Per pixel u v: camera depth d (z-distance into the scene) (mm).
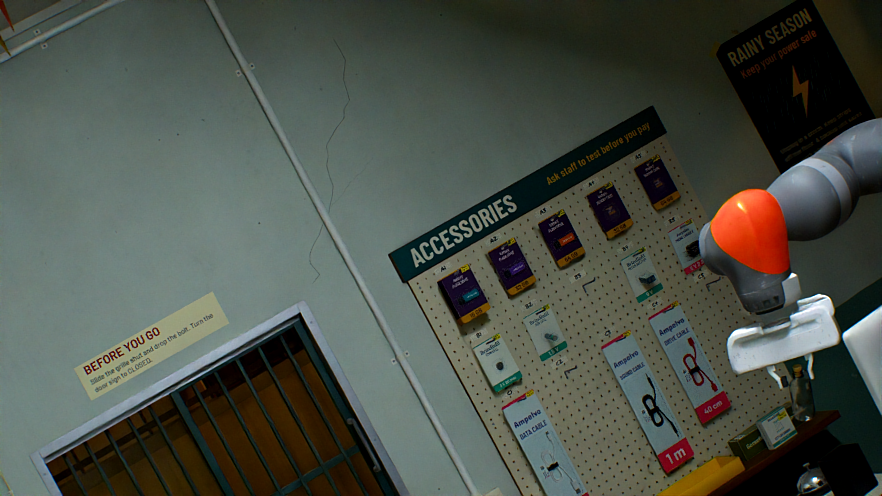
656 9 5142
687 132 5129
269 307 4737
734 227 3191
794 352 3241
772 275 3202
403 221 4864
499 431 4858
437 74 4935
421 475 4805
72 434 4558
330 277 4792
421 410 4824
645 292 5014
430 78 4928
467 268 4805
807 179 3300
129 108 4686
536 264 4937
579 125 5037
